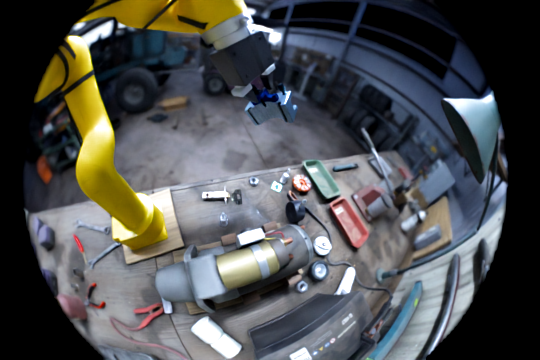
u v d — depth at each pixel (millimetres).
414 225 450
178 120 2124
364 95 2648
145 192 374
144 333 112
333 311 166
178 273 183
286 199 501
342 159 778
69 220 162
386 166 905
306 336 125
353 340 109
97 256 179
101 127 143
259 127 2480
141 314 150
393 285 295
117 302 133
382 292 306
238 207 438
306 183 542
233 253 182
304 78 4389
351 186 639
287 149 2245
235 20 104
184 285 171
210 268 153
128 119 1873
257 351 113
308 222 459
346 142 3095
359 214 534
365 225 502
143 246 266
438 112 1389
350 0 1682
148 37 1337
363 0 1322
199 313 216
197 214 387
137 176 1286
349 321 141
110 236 241
